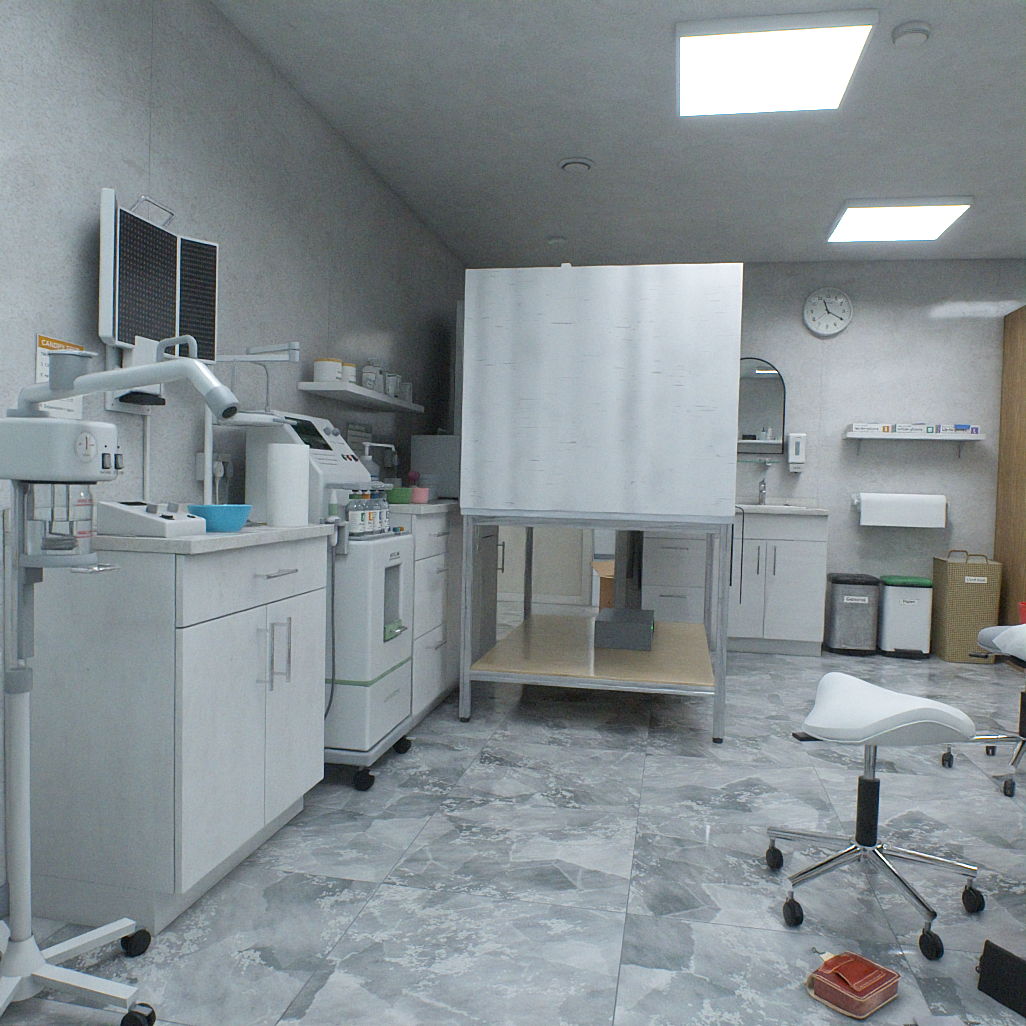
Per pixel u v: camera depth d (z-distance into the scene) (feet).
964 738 6.125
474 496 11.162
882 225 14.443
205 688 6.027
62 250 6.451
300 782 7.643
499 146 11.857
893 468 17.258
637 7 8.267
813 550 16.176
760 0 8.075
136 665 5.802
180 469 8.120
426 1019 5.033
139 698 5.806
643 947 5.893
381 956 5.697
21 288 6.059
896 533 17.287
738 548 16.446
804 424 17.569
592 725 11.352
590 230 15.710
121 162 7.090
